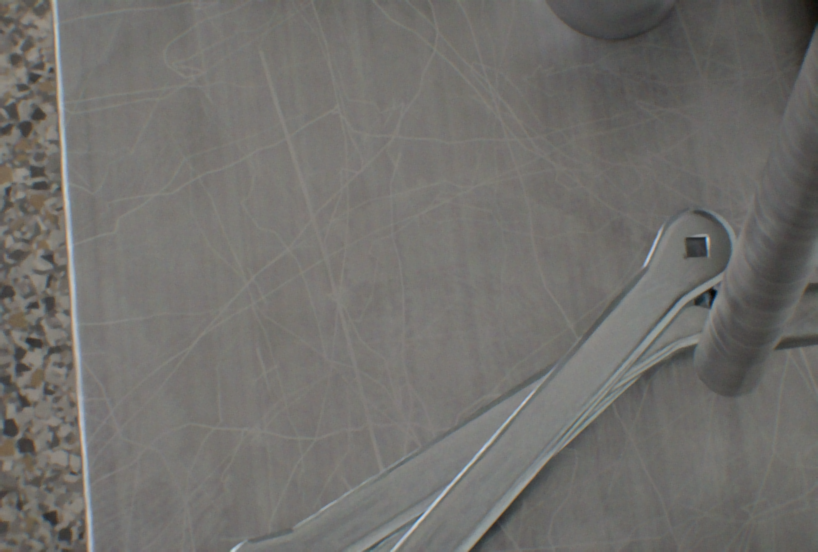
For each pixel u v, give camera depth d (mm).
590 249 417
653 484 401
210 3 435
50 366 1352
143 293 415
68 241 419
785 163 264
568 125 426
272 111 427
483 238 418
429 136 425
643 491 401
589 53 431
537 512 400
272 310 413
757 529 398
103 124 427
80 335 412
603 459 403
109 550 398
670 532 398
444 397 407
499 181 422
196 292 415
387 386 408
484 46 431
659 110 427
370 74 430
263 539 394
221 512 400
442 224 419
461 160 423
